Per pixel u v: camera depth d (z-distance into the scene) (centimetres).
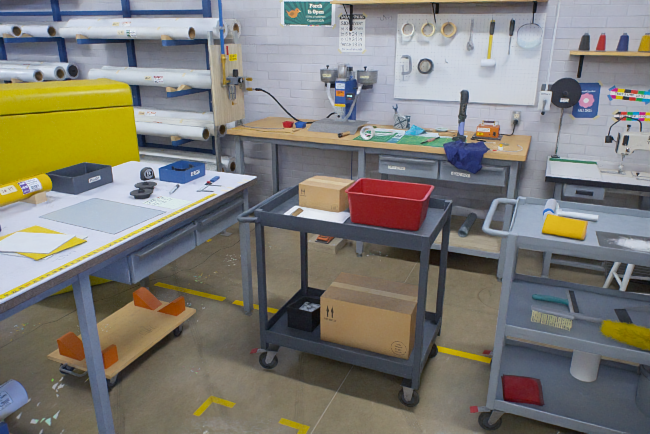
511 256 196.0
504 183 346.1
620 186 317.1
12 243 199.2
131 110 335.3
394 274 369.6
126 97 331.4
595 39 349.4
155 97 508.4
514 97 378.1
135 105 514.8
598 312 220.0
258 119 470.6
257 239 240.6
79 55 529.8
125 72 466.0
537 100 375.0
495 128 366.9
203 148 504.6
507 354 252.6
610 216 220.2
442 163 346.4
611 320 214.0
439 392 250.6
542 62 366.2
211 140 498.0
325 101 439.6
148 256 224.3
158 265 231.2
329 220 236.8
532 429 227.7
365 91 423.2
